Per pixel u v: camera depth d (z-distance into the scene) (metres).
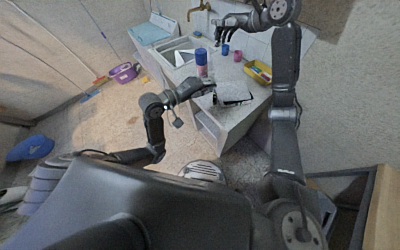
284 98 0.297
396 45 0.263
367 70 0.322
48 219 0.097
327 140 0.595
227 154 1.266
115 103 1.661
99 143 1.324
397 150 0.362
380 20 0.260
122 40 1.667
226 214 0.107
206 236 0.097
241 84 0.558
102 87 1.866
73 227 0.094
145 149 0.421
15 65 1.093
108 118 1.519
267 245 0.106
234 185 1.108
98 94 1.777
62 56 1.267
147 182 0.122
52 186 0.140
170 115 1.534
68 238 0.056
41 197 0.135
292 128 0.261
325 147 0.629
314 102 0.550
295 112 0.292
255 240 0.109
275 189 0.168
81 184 0.116
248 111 0.526
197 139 1.358
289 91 0.287
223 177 0.924
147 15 1.642
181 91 0.335
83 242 0.054
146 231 0.096
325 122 0.554
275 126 0.288
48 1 0.984
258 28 0.258
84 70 1.556
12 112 1.285
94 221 0.098
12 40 1.008
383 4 0.249
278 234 0.116
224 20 0.300
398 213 0.312
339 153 0.567
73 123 1.480
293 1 0.177
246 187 1.093
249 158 1.240
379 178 0.373
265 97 0.570
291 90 0.287
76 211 0.102
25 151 1.174
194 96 0.358
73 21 1.145
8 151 1.162
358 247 0.297
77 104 1.675
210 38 0.887
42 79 1.266
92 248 0.054
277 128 0.278
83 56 1.434
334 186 0.708
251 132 1.279
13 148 1.120
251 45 0.649
